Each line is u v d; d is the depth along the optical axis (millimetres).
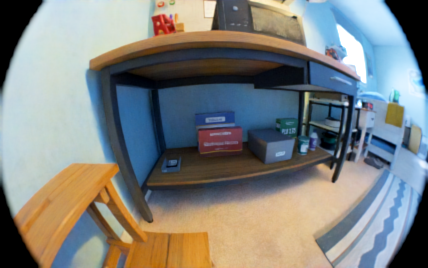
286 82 538
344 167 801
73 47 175
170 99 992
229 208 668
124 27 448
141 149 782
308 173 867
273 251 372
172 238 281
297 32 345
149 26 758
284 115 1145
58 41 99
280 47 324
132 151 659
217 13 333
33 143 85
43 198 62
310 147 813
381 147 621
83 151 290
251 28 339
